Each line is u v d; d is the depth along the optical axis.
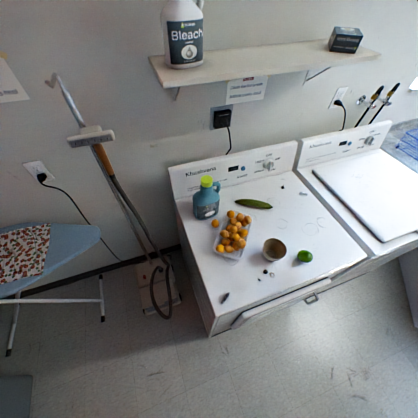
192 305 1.615
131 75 0.733
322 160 1.280
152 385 1.318
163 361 1.394
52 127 0.776
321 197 1.124
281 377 1.349
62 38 0.605
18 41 0.580
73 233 0.999
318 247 0.927
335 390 1.314
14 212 1.008
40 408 1.249
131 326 1.520
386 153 1.361
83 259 1.520
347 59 0.710
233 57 0.703
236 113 1.003
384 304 1.633
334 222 1.013
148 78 0.759
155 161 1.062
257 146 1.227
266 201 1.090
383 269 1.811
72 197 1.057
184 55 0.602
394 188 1.131
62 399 1.275
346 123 1.337
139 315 1.566
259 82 0.916
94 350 1.428
